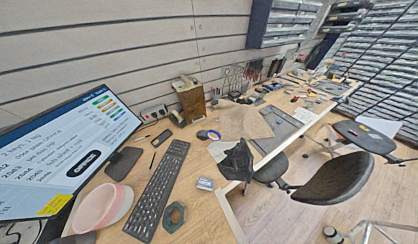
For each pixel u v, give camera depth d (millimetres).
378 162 1066
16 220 225
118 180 439
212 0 445
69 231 325
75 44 332
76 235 274
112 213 293
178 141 575
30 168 243
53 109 276
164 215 322
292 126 619
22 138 230
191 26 473
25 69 312
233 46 662
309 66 1424
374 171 1005
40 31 283
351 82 1017
